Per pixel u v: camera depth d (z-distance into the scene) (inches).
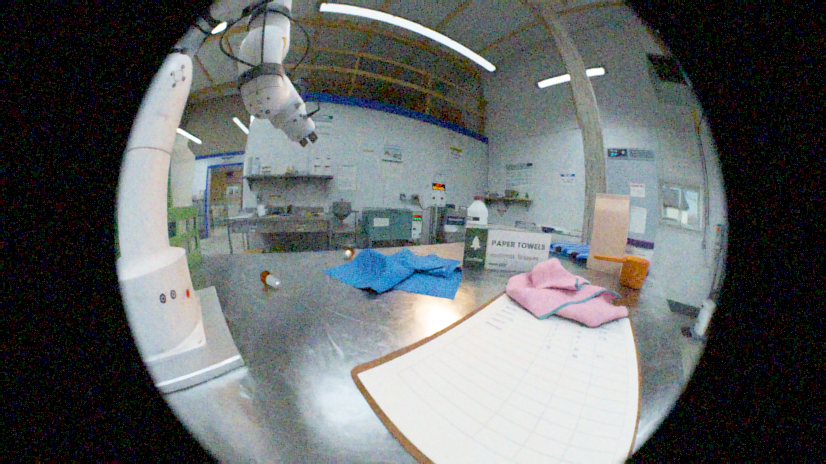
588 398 2.36
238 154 142.08
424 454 2.02
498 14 65.78
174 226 5.07
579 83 26.16
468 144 143.59
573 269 14.91
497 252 15.34
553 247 23.45
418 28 47.96
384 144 109.83
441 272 13.10
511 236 14.87
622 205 11.42
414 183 124.39
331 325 6.85
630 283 8.61
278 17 3.60
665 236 37.78
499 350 5.64
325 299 8.93
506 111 130.41
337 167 98.04
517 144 128.37
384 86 188.81
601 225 13.64
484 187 158.85
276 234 85.06
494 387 3.97
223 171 243.54
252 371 3.11
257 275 9.94
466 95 169.39
